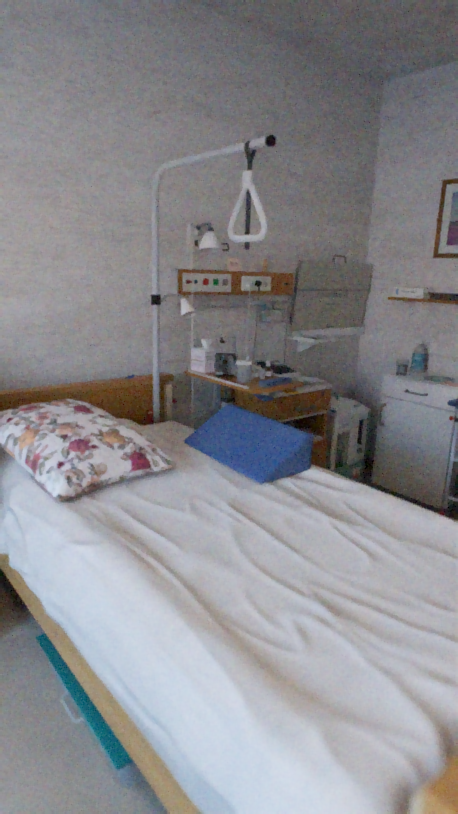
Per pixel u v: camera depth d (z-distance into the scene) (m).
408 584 1.252
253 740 0.831
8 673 1.844
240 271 2.947
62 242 2.338
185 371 2.732
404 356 3.590
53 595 1.406
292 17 2.602
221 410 2.233
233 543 1.414
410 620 1.119
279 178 3.046
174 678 0.985
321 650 1.023
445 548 1.423
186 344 2.885
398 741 0.800
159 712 1.015
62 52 2.169
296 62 2.941
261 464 1.852
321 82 3.089
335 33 2.759
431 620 1.114
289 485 1.811
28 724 1.642
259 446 1.939
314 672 0.964
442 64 3.114
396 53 2.981
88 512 1.542
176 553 1.354
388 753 0.778
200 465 1.965
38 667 1.876
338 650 1.024
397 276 3.546
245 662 0.950
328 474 1.863
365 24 2.649
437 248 3.283
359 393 3.929
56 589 1.391
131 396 2.593
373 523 1.553
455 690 0.902
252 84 2.789
